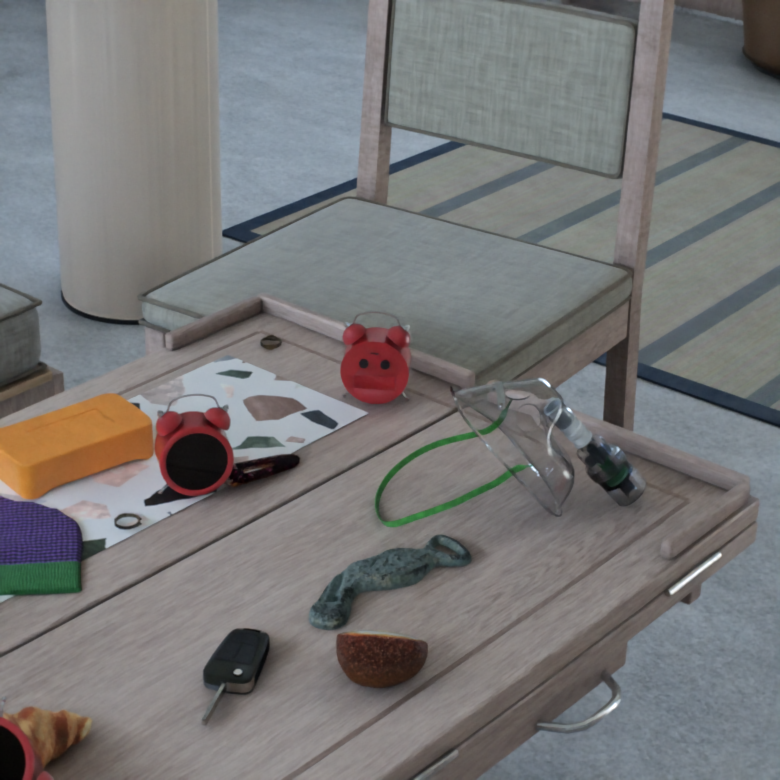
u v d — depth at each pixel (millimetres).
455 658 1324
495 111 2215
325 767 1205
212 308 2019
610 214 3630
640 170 2117
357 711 1263
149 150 2985
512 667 1314
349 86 4431
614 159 2136
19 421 1657
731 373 2966
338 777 1195
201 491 1525
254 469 1579
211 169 3095
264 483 1559
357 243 2204
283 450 1611
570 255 2179
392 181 3786
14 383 2132
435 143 4035
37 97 4343
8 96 4353
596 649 1382
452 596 1401
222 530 1486
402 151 3981
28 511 1495
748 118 4266
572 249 3453
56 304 3198
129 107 2945
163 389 1719
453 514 1516
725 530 1506
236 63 4613
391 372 1675
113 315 3119
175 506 1518
